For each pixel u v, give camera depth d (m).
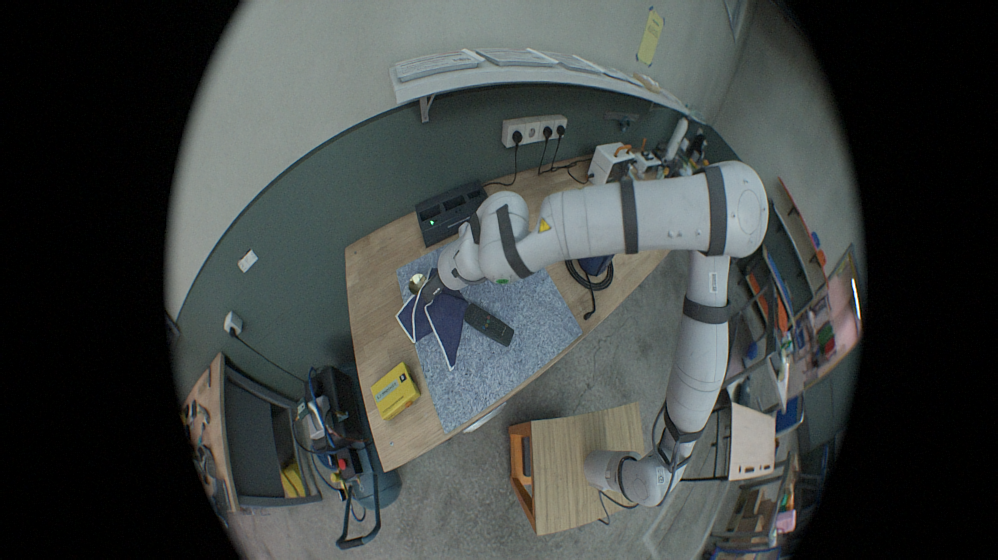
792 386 1.475
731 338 1.811
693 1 0.515
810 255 0.952
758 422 0.681
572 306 0.704
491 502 1.023
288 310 0.604
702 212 0.152
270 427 0.565
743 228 0.129
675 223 0.170
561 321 0.670
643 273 0.823
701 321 0.210
